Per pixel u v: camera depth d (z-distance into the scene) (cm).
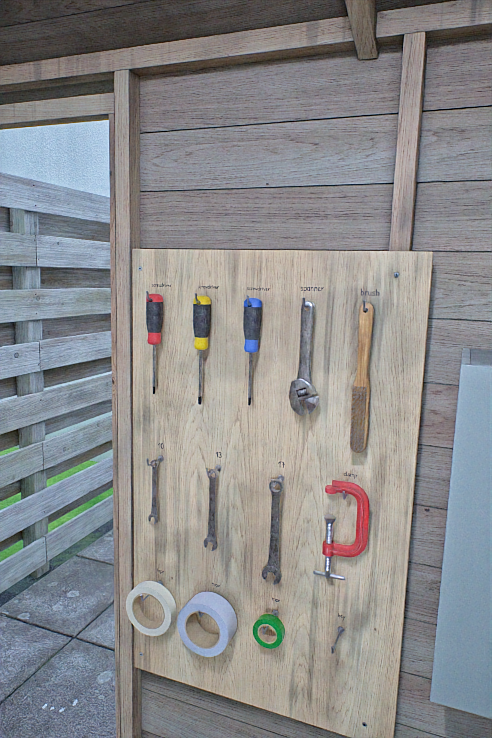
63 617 264.9
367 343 97.1
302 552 111.2
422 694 111.9
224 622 112.7
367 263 98.6
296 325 105.0
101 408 356.8
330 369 103.8
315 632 112.7
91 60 114.5
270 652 117.3
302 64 103.2
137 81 115.0
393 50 97.2
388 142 99.6
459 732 110.2
